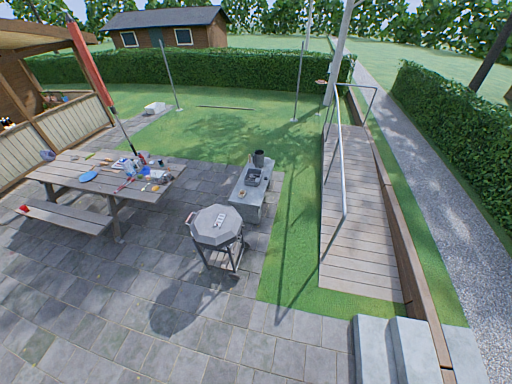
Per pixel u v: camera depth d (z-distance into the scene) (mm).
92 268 2261
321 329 1868
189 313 1954
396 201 2735
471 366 1377
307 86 7062
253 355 1709
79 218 2261
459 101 3445
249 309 1991
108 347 1704
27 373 1488
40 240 2517
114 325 1841
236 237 1748
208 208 1898
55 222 2208
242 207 2570
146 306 1985
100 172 2442
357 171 3372
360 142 3960
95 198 3131
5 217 2796
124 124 5238
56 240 2528
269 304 2029
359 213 2799
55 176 2385
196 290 2120
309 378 1590
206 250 2481
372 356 1582
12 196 3148
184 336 1803
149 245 2517
